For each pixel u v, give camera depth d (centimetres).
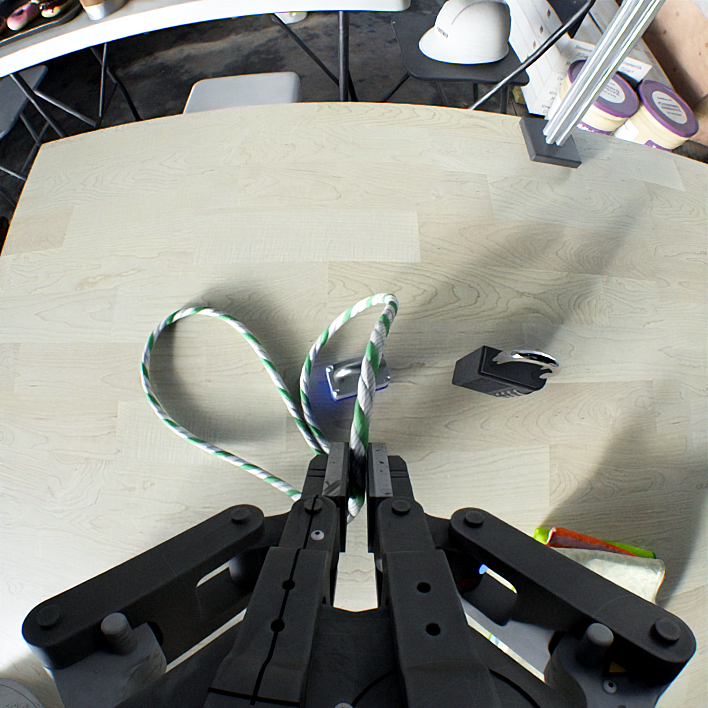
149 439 25.5
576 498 24.3
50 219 30.0
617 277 28.3
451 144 31.2
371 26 144.5
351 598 23.0
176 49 143.2
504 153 31.1
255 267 28.4
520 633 6.0
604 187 30.5
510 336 27.1
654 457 24.8
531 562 6.3
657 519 23.6
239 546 7.3
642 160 31.6
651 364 26.6
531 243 28.9
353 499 12.4
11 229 30.0
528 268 28.4
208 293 27.9
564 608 5.1
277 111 32.2
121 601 5.1
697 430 25.2
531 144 30.1
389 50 139.6
